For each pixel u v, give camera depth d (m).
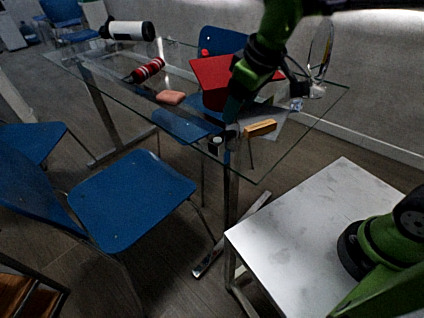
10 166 0.568
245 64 0.350
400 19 1.128
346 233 0.543
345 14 1.273
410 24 1.113
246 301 0.838
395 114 1.382
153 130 1.849
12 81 2.827
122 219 0.763
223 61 0.705
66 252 1.146
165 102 0.724
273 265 0.540
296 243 0.577
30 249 1.165
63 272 1.073
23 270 0.772
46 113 2.192
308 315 0.463
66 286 1.026
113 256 0.689
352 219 0.619
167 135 1.835
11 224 1.281
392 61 1.247
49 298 0.935
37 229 1.251
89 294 0.998
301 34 1.496
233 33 1.054
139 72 0.825
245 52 0.352
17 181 0.530
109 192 0.854
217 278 1.027
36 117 2.080
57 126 1.189
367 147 1.606
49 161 1.668
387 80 1.313
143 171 0.925
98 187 0.870
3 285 0.800
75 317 0.935
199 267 1.022
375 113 1.457
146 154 0.996
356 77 1.416
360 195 0.676
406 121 1.362
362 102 1.474
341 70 1.453
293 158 1.576
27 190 0.528
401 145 1.457
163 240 1.174
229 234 0.604
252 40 0.346
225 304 0.949
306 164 1.528
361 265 0.487
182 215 1.280
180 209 1.310
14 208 0.381
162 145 1.744
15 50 3.833
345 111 1.585
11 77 2.929
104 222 0.758
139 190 0.858
